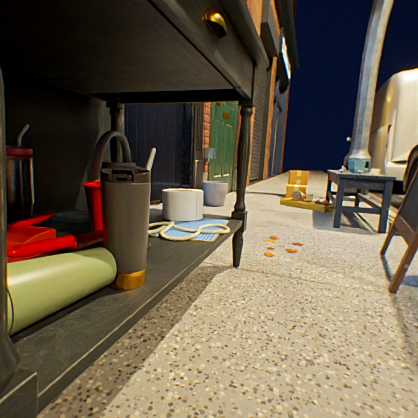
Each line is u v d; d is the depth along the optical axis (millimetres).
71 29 538
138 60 694
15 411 255
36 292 361
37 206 1056
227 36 730
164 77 831
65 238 550
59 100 1101
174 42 576
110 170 522
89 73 825
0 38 614
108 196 474
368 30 3370
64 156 1149
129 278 501
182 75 803
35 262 389
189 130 2610
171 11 457
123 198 470
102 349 366
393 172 5678
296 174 3665
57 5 459
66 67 776
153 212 1219
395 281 1002
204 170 2803
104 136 851
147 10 454
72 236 568
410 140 5542
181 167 2652
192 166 2654
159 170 2773
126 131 2832
